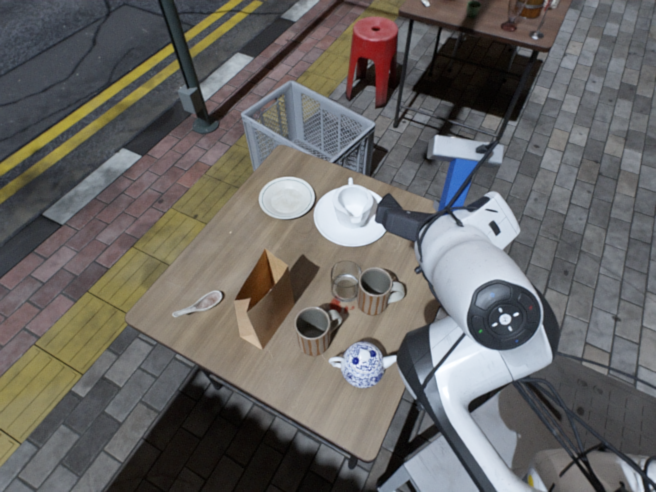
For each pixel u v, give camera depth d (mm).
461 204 542
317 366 1047
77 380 1775
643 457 650
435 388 456
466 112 2809
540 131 2700
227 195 2377
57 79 2984
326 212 1325
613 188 2415
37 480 1566
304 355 1063
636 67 3104
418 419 1686
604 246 2184
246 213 1331
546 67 3109
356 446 943
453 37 3348
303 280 1190
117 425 1672
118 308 1974
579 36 3350
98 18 3468
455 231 482
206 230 1292
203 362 1052
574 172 2487
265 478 1566
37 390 1749
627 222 2275
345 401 999
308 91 2287
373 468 1586
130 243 2179
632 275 2080
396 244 1264
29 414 1698
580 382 1779
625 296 2014
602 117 2779
